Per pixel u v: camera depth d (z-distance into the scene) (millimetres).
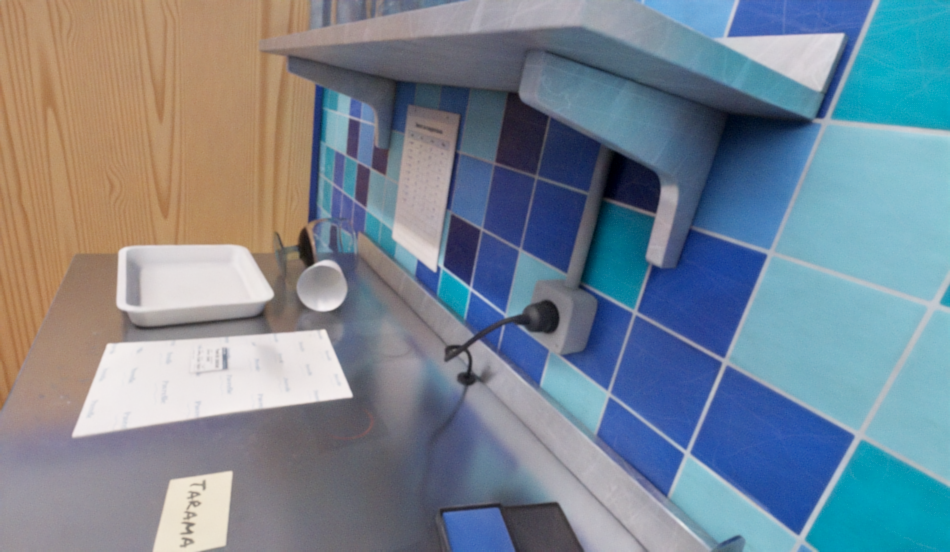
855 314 340
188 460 480
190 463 476
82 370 580
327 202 1499
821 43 340
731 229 414
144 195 1329
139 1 1169
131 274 834
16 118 1129
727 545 340
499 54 333
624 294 516
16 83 1107
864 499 340
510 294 693
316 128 1513
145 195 1330
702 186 427
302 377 650
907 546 321
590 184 551
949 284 298
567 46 254
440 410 641
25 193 1190
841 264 346
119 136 1248
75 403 525
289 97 1436
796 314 373
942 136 298
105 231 1311
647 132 357
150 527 404
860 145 334
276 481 475
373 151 1140
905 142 313
